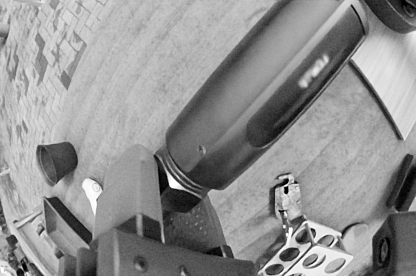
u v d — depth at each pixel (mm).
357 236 249
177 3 251
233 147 72
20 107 1594
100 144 336
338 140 243
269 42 61
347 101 228
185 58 268
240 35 245
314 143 253
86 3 1104
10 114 1727
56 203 402
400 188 206
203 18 249
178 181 87
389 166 224
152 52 276
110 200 77
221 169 76
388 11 140
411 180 196
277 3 63
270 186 282
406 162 206
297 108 66
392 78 187
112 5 271
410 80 174
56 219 465
